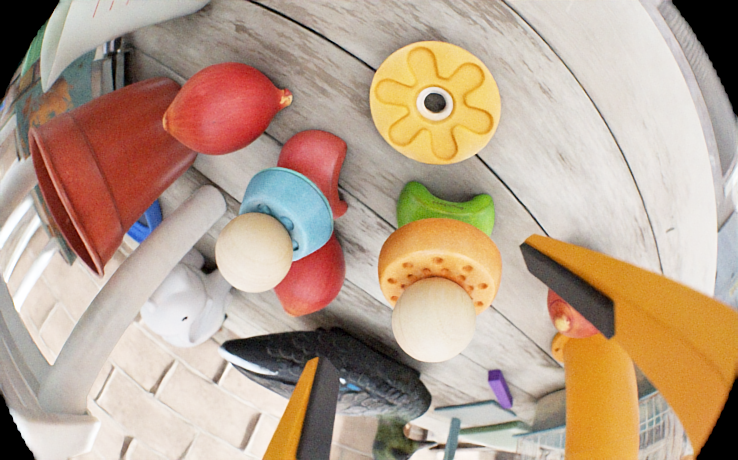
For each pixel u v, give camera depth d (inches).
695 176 3.74
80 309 25.31
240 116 5.83
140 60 6.95
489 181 7.40
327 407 2.19
